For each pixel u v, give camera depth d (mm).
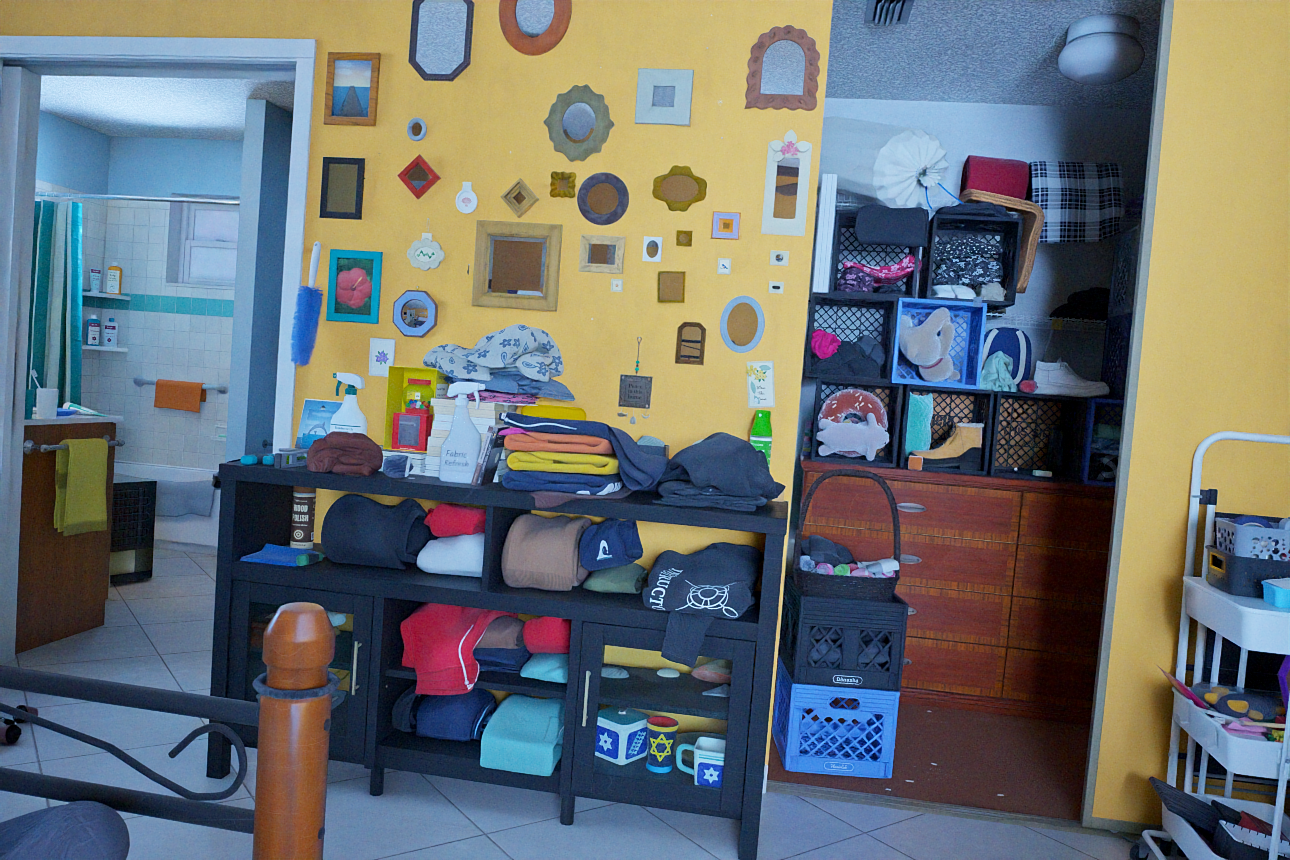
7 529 3330
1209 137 2567
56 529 3617
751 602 2422
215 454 6186
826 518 3748
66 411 3691
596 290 2817
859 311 4029
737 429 2768
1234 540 2245
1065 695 3632
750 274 2746
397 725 2597
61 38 3046
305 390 2972
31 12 3075
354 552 2590
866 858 2432
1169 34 2565
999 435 4000
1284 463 2568
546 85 2818
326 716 918
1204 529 2606
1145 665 2643
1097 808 2676
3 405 3192
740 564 2522
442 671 2487
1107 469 3670
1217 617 2243
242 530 2601
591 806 2613
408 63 2882
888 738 2940
